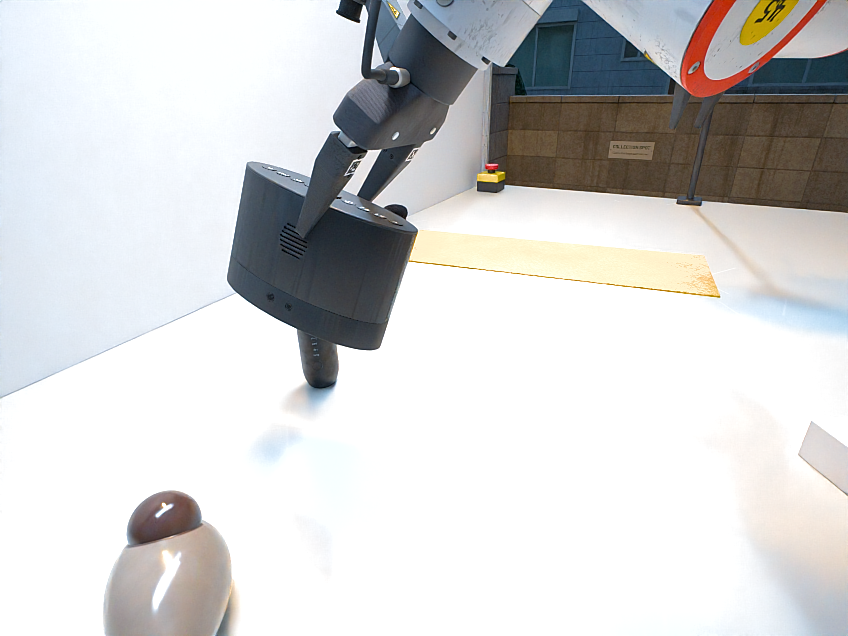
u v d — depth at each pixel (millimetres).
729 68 217
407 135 333
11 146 510
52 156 544
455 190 1477
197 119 689
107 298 628
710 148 3291
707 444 457
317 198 335
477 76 1455
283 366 597
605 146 3602
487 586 332
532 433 475
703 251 962
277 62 793
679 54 200
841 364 578
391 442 467
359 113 292
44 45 518
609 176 3669
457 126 1404
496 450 454
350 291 373
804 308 719
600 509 390
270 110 800
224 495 410
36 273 553
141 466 444
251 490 415
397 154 391
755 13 192
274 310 396
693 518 380
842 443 398
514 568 344
